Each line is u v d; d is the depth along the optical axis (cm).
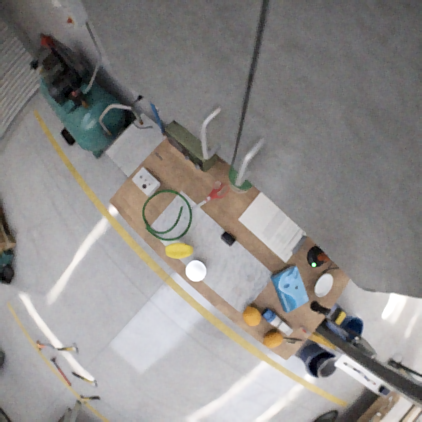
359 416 141.8
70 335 168.4
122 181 197.6
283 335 90.8
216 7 13.4
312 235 40.1
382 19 5.7
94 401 152.1
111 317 174.5
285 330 86.3
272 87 18.5
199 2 13.8
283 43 13.1
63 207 193.0
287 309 87.9
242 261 97.3
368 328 169.7
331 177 22.5
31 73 194.8
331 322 118.6
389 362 157.6
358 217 23.4
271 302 94.0
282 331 91.2
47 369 156.1
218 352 170.0
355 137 15.3
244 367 166.7
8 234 184.3
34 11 112.8
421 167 10.8
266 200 102.1
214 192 101.9
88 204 193.6
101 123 137.7
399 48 6.3
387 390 67.1
